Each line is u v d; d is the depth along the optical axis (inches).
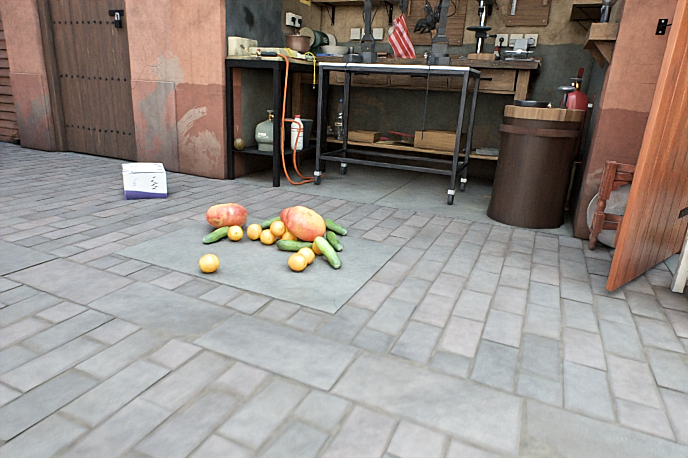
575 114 84.82
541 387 41.01
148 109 123.78
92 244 69.36
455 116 141.11
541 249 78.79
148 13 116.18
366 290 58.77
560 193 89.65
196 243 72.16
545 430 35.90
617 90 77.59
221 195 103.35
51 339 44.28
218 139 116.72
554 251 78.12
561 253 76.99
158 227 79.38
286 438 33.56
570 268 70.30
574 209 96.34
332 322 50.33
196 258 66.13
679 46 52.03
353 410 36.91
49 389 37.35
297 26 136.44
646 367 45.09
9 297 51.99
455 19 133.51
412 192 116.70
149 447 32.01
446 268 67.61
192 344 44.98
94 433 33.04
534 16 124.79
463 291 60.11
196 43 112.18
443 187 124.91
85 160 136.47
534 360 45.23
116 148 138.57
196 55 113.08
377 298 56.71
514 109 87.97
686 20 51.26
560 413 37.86
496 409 37.86
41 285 55.22
